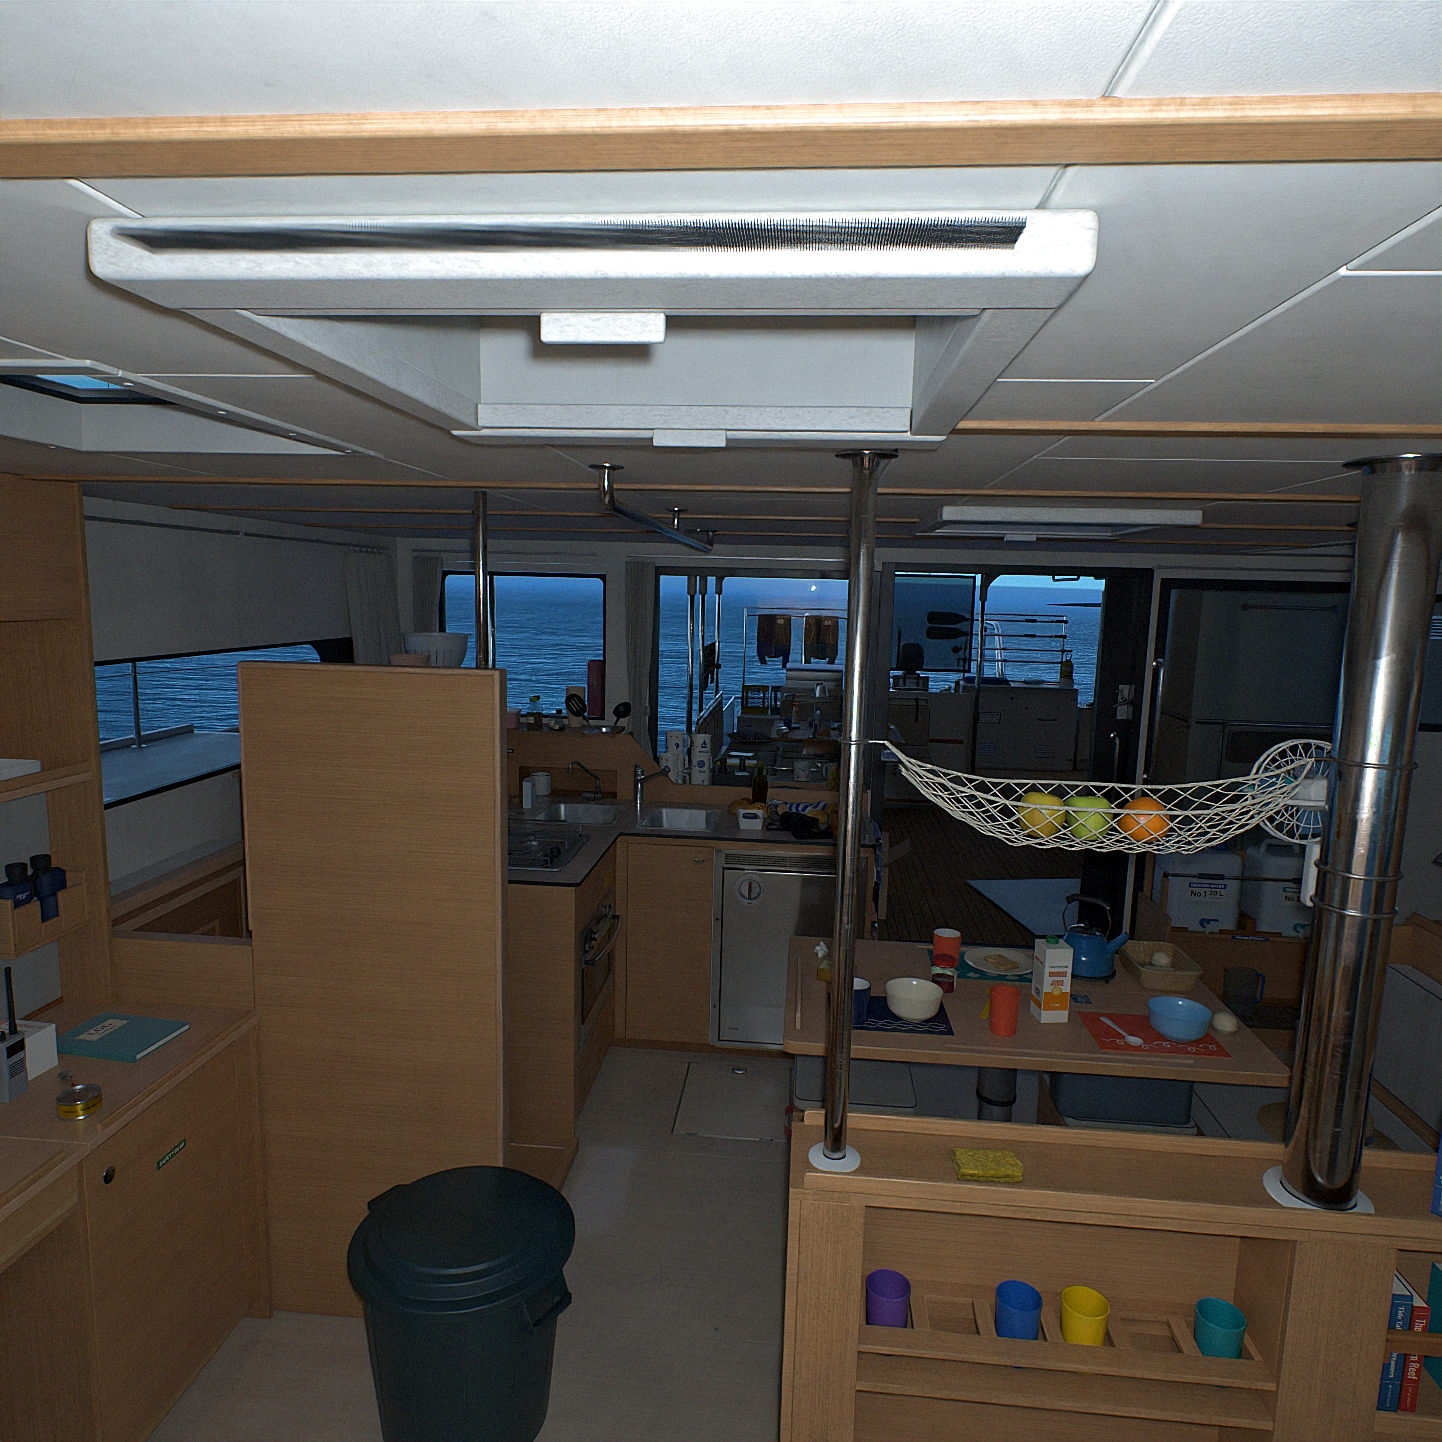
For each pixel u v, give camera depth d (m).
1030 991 2.638
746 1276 2.598
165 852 2.891
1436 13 0.330
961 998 2.581
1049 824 1.419
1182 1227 1.427
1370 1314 1.419
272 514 3.055
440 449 1.469
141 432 1.535
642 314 0.606
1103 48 0.356
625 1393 2.211
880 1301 1.552
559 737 4.232
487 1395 1.940
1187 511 2.101
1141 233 0.534
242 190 0.506
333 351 0.749
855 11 0.337
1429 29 0.339
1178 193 0.480
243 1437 2.073
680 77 0.383
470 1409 1.933
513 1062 3.147
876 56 0.365
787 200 0.501
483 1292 1.896
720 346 1.050
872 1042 2.315
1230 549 3.649
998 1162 1.525
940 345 0.806
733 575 4.291
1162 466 1.453
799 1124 1.655
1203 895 4.038
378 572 4.123
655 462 1.557
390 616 4.244
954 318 0.728
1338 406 0.983
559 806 4.129
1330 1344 1.431
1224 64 0.364
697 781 4.256
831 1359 1.510
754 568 4.279
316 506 2.675
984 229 0.480
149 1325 1.976
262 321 0.654
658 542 4.254
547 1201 2.139
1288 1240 1.438
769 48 0.361
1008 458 1.411
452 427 1.071
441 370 0.964
